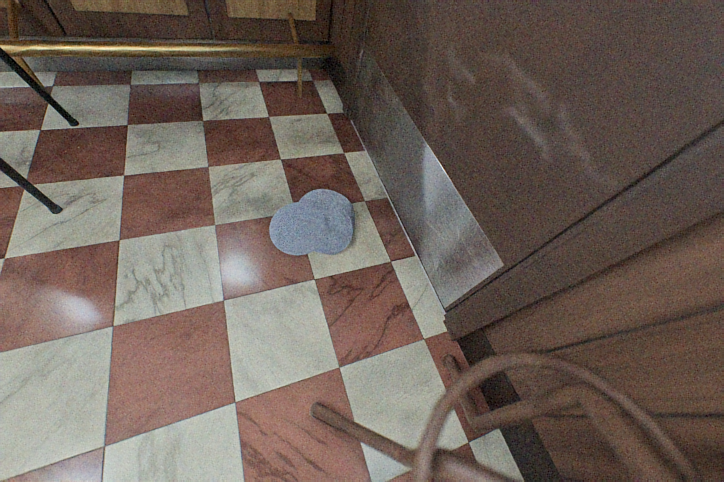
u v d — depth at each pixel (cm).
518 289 56.6
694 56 30.9
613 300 42.7
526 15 46.8
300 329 76.9
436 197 78.6
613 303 42.8
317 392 69.8
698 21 30.2
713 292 32.9
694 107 31.6
